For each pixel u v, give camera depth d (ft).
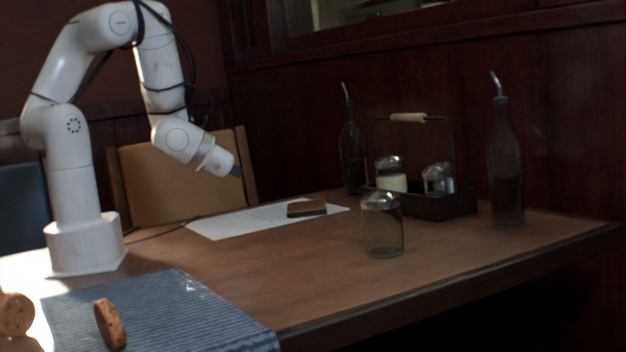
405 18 5.132
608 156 3.559
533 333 4.344
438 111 4.841
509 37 4.066
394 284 2.815
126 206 5.876
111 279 3.394
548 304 4.177
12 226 5.513
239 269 3.323
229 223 4.438
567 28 3.641
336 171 6.359
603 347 3.808
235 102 8.322
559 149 3.877
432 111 4.903
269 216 4.511
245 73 7.877
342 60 5.892
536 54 3.895
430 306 2.708
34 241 5.587
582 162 3.736
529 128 4.066
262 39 7.242
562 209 3.939
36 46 7.292
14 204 5.524
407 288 2.744
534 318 4.314
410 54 5.007
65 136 3.481
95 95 7.675
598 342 3.839
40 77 3.837
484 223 3.635
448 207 3.802
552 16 3.691
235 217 4.611
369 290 2.779
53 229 3.604
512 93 4.140
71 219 3.556
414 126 5.136
